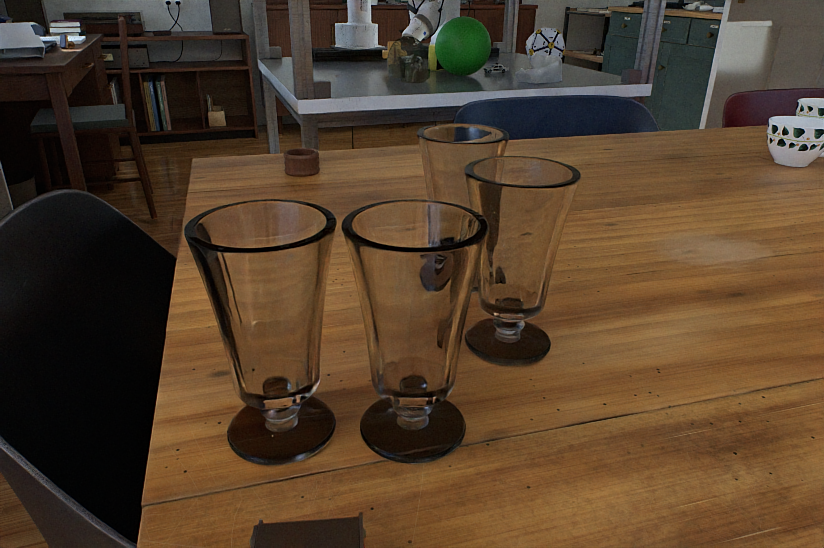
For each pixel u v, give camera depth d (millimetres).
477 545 315
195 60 4420
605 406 419
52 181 3395
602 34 5388
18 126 2998
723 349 486
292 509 335
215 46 4426
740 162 994
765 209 789
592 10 4950
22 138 3024
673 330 512
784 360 473
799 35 3337
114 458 728
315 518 330
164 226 2801
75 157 2294
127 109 2638
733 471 365
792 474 363
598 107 1336
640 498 345
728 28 3154
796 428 401
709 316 534
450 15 2191
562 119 1330
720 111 3352
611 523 329
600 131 1348
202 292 564
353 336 498
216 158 982
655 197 828
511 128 1305
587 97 1331
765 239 696
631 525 328
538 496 345
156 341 844
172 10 4248
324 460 369
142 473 774
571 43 5326
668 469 366
